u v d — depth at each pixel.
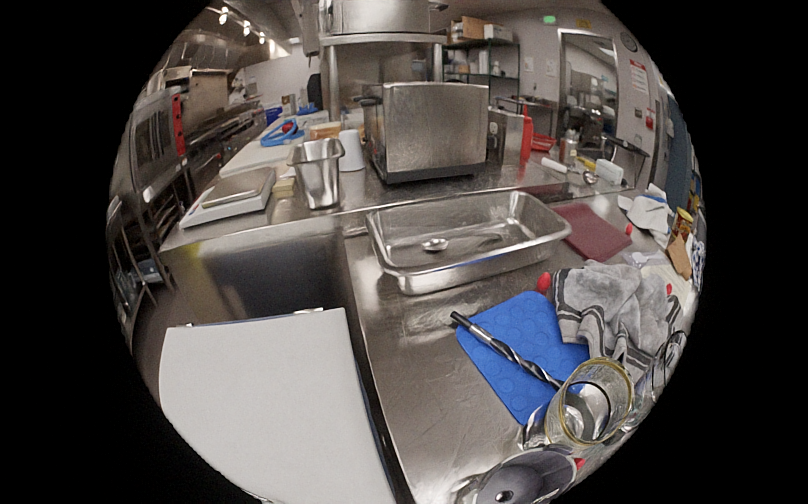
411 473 0.169
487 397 0.236
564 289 0.328
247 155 0.879
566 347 0.271
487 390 0.244
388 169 0.532
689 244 0.412
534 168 0.672
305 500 0.148
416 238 0.478
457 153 0.555
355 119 1.296
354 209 0.482
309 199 0.464
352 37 0.800
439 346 0.298
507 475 0.142
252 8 1.444
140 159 1.376
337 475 0.192
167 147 1.505
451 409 0.229
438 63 0.954
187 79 1.998
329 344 0.356
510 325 0.314
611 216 0.550
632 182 2.165
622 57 1.588
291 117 1.290
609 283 0.280
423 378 0.263
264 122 4.925
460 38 3.478
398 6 0.788
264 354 0.330
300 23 3.374
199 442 0.160
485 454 0.180
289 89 6.458
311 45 1.209
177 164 1.603
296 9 2.515
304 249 0.488
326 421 0.255
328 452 0.218
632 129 1.950
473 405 0.230
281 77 6.181
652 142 1.699
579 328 0.268
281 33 3.191
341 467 0.203
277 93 6.396
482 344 0.294
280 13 2.476
